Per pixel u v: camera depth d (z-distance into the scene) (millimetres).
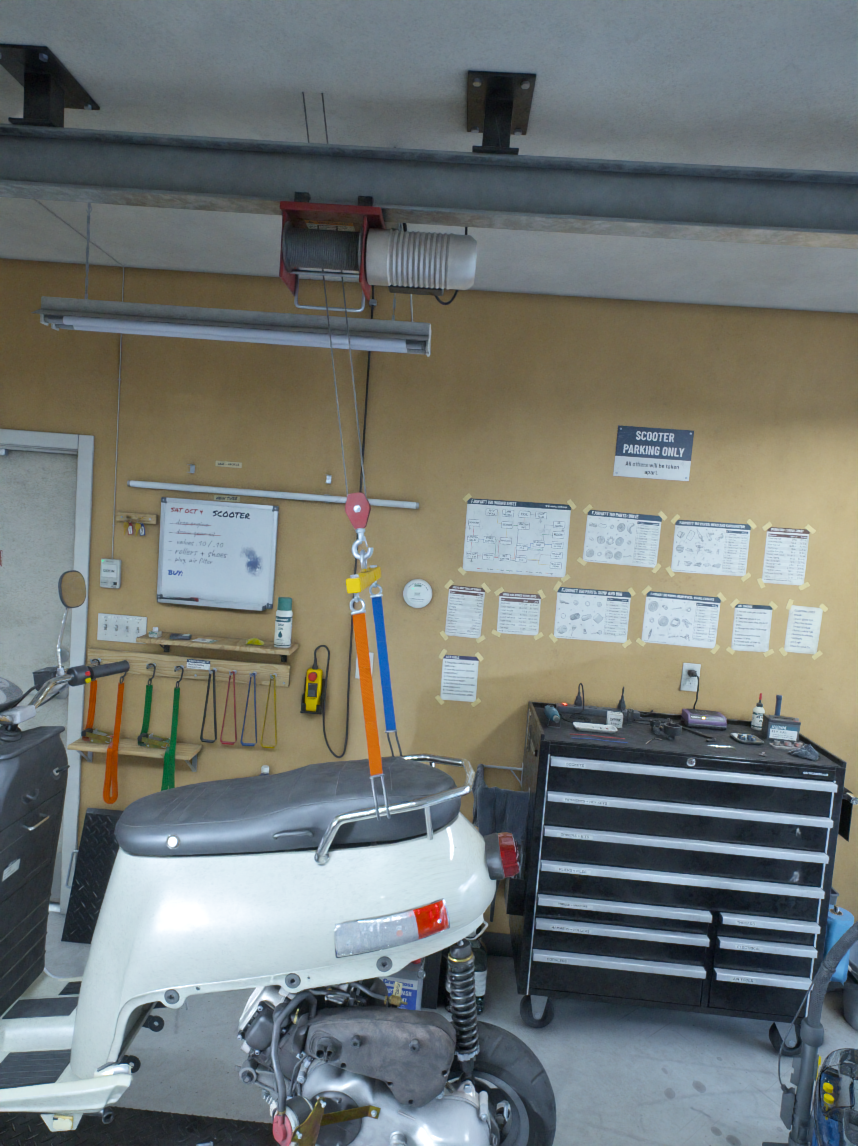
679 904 2513
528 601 2935
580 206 1583
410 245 1544
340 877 1533
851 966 2769
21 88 1673
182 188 1620
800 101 1494
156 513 2980
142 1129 1881
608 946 2536
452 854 1593
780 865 2486
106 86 1635
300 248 1551
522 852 2554
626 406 2858
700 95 1498
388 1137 1573
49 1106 1572
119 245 2665
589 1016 2723
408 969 2547
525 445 2888
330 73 1518
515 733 2981
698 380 2838
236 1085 2277
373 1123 1572
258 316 2212
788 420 2834
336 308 1672
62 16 1409
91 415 2961
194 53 1489
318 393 2911
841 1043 2691
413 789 1610
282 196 1611
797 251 2248
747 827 2481
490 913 2916
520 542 2918
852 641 2888
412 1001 2550
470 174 1588
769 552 2875
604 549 2905
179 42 1457
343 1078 1587
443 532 2931
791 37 1310
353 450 2922
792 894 2461
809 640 2894
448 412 2892
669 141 1679
